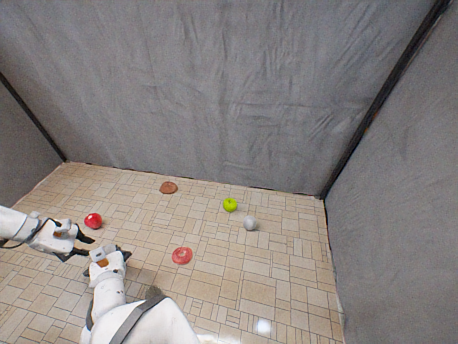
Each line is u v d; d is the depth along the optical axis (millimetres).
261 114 871
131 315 326
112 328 314
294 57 705
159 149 1169
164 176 1310
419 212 497
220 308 788
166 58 815
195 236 1003
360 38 634
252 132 937
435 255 444
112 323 319
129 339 314
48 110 1184
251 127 920
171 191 1188
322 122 829
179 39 749
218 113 912
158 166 1283
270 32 672
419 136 532
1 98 1108
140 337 321
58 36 868
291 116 847
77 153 1402
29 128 1247
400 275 523
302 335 718
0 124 1116
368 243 670
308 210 1057
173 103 947
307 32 653
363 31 622
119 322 321
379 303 585
